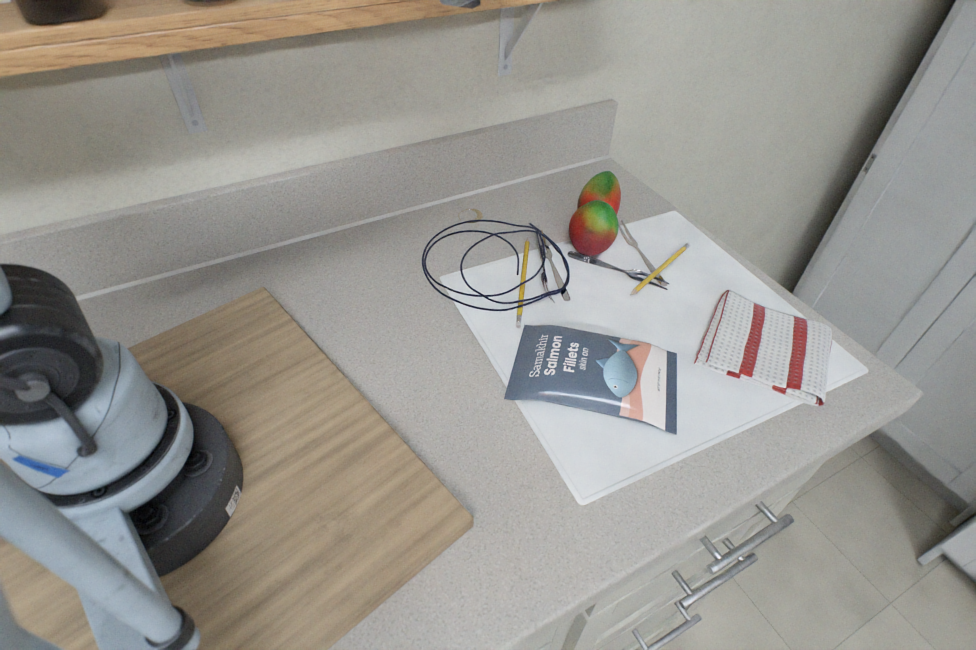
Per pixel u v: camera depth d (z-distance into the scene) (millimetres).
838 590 1376
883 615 1338
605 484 547
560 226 854
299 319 696
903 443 1513
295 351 635
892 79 1342
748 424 603
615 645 1020
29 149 601
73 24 448
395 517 500
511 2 611
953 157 1202
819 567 1415
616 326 702
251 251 785
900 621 1330
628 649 1107
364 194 815
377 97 751
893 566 1423
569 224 791
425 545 483
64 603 441
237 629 432
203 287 732
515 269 775
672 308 729
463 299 729
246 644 425
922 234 1307
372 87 739
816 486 1576
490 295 732
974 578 1297
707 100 1072
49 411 353
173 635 320
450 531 492
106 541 388
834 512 1522
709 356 656
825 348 669
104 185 659
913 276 1356
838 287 1541
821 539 1467
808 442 591
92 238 672
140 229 693
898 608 1351
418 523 496
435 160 837
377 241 813
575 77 887
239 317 670
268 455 540
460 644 446
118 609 278
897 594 1374
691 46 964
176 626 320
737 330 688
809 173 1439
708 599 1352
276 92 685
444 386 629
